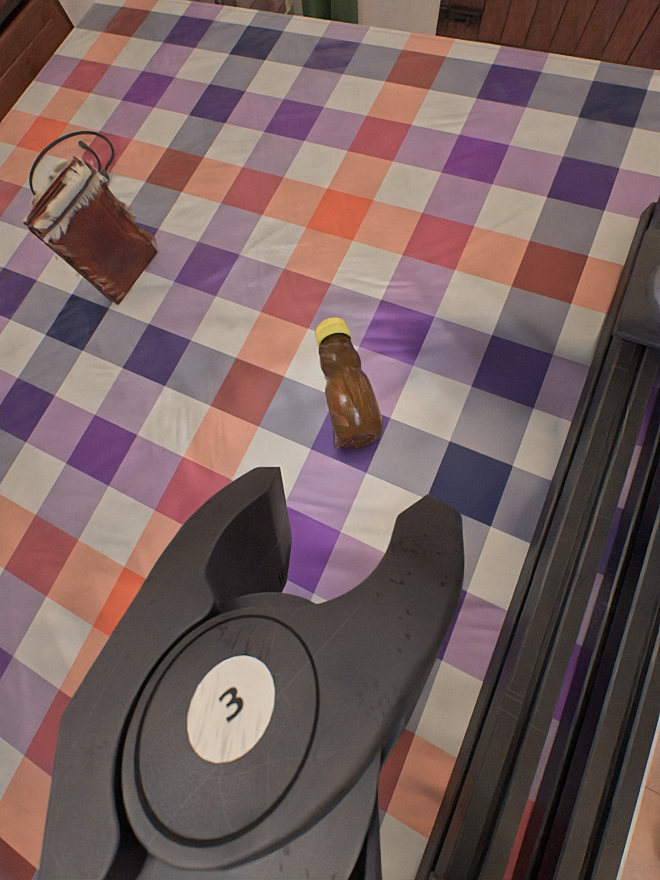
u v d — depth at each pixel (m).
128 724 0.062
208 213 0.434
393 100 0.441
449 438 0.333
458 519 0.116
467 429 0.333
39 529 0.362
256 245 0.414
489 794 0.234
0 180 0.495
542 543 0.288
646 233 0.310
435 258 0.381
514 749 0.244
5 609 0.347
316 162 0.432
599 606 0.280
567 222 0.372
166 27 0.531
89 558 0.349
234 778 0.054
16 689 0.327
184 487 0.354
